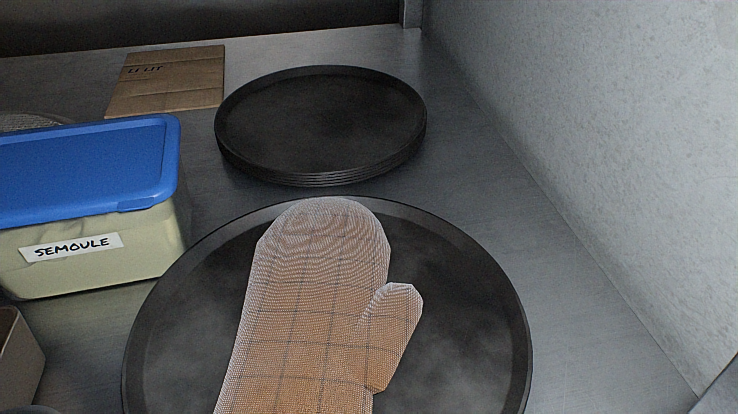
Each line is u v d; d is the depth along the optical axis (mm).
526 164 674
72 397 403
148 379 389
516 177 618
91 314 466
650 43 423
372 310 405
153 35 1037
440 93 783
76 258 453
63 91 799
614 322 454
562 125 574
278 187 607
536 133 635
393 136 656
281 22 1073
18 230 479
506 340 413
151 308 434
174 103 758
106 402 400
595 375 414
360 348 376
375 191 600
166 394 379
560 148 585
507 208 574
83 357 431
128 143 489
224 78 828
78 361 428
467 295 449
